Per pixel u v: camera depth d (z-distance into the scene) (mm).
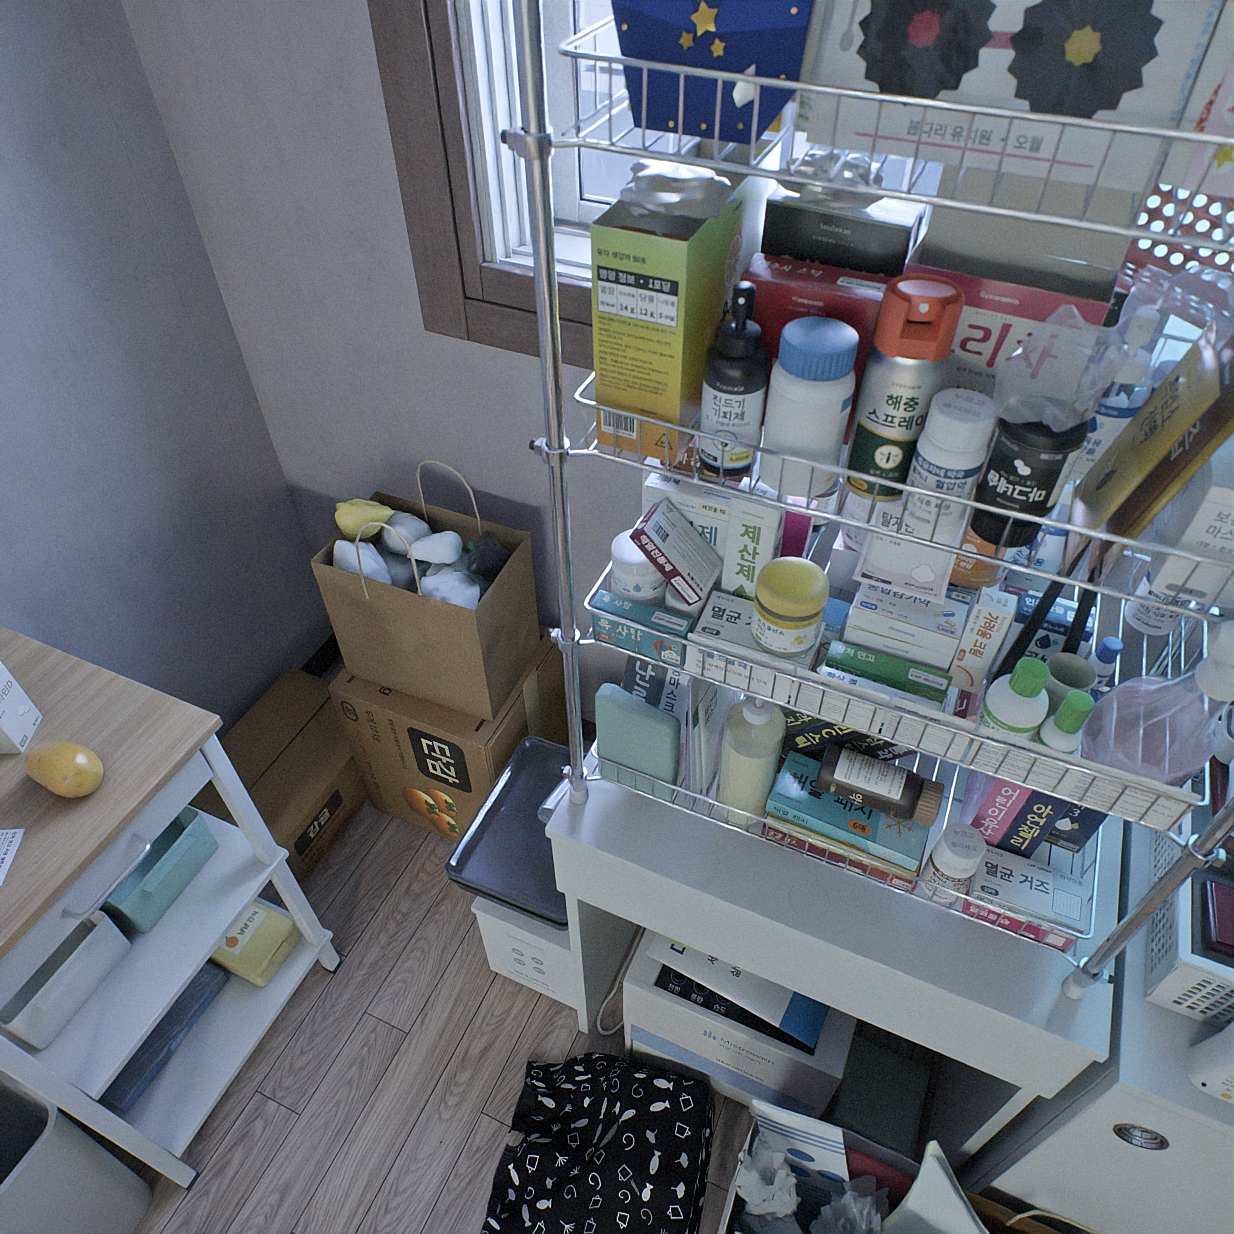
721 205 579
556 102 1234
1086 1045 861
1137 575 1158
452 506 1634
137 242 1339
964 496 595
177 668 1673
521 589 1477
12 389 1230
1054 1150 1013
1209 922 840
